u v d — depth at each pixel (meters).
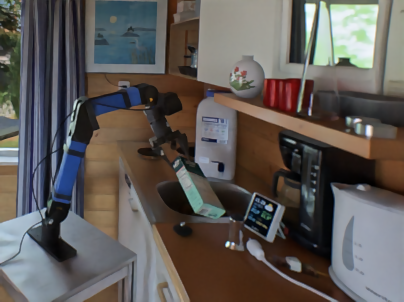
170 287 0.963
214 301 0.778
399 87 0.571
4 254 1.011
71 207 2.077
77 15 2.057
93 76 2.142
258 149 1.579
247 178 1.554
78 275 0.922
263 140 1.539
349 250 0.822
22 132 2.032
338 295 0.834
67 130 2.059
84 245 1.066
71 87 2.027
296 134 1.091
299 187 1.060
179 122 2.175
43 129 2.006
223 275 0.869
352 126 0.506
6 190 2.173
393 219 0.771
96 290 0.924
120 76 2.146
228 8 1.230
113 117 2.162
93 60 2.113
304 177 0.983
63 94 2.090
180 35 1.980
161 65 2.127
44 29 1.997
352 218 0.813
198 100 2.169
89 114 1.021
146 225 1.285
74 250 1.022
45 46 2.000
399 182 0.926
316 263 0.935
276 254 0.964
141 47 2.118
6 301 1.950
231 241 0.992
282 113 0.625
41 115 2.009
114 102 1.060
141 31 2.112
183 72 1.815
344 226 0.830
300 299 0.803
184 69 1.787
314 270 0.878
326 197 0.934
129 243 1.700
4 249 1.037
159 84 2.156
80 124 1.022
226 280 0.850
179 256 0.951
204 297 0.790
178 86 2.160
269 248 0.993
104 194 2.192
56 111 2.007
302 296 0.812
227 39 1.233
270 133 1.485
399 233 0.767
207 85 2.144
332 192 0.935
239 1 1.149
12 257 0.987
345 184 0.899
